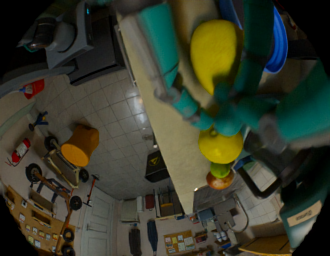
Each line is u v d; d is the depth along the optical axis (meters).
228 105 0.054
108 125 1.062
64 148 0.685
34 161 0.619
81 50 0.259
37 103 0.604
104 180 1.740
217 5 0.051
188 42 0.089
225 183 0.239
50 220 0.471
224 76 0.066
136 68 0.101
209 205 0.821
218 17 0.064
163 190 2.371
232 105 0.052
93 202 1.577
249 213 0.564
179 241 1.442
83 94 0.788
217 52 0.054
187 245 1.329
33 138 0.667
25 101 0.384
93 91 0.803
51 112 0.759
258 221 0.421
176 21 0.071
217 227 0.789
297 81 0.121
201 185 0.347
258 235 0.363
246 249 0.289
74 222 0.879
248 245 0.330
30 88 0.349
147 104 0.132
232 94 0.054
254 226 0.452
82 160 0.813
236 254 0.378
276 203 0.267
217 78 0.072
